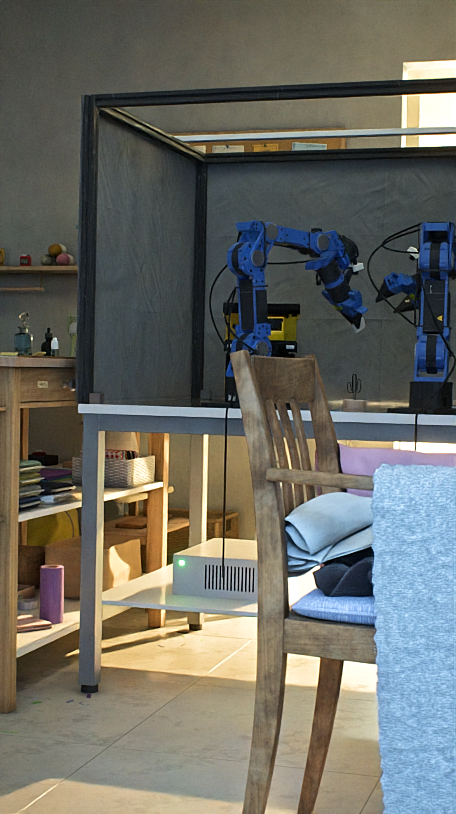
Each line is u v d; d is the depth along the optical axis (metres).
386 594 1.863
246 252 3.155
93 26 5.546
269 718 2.020
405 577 1.851
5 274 5.692
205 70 5.404
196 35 5.412
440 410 2.980
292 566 2.058
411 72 8.166
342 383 3.942
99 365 3.352
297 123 5.295
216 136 3.781
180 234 3.934
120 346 3.478
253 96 3.056
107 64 5.531
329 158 3.898
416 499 1.842
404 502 1.849
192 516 4.032
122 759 2.688
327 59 5.253
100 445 3.221
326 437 2.345
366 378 3.913
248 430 2.021
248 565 3.300
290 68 5.298
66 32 5.583
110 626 4.075
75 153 5.583
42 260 5.476
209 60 5.398
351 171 3.915
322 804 2.432
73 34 5.573
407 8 5.153
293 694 3.265
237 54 5.362
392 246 3.883
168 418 3.150
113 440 4.248
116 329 3.445
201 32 5.406
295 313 3.548
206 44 5.400
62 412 5.627
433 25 5.125
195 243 4.035
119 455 3.818
